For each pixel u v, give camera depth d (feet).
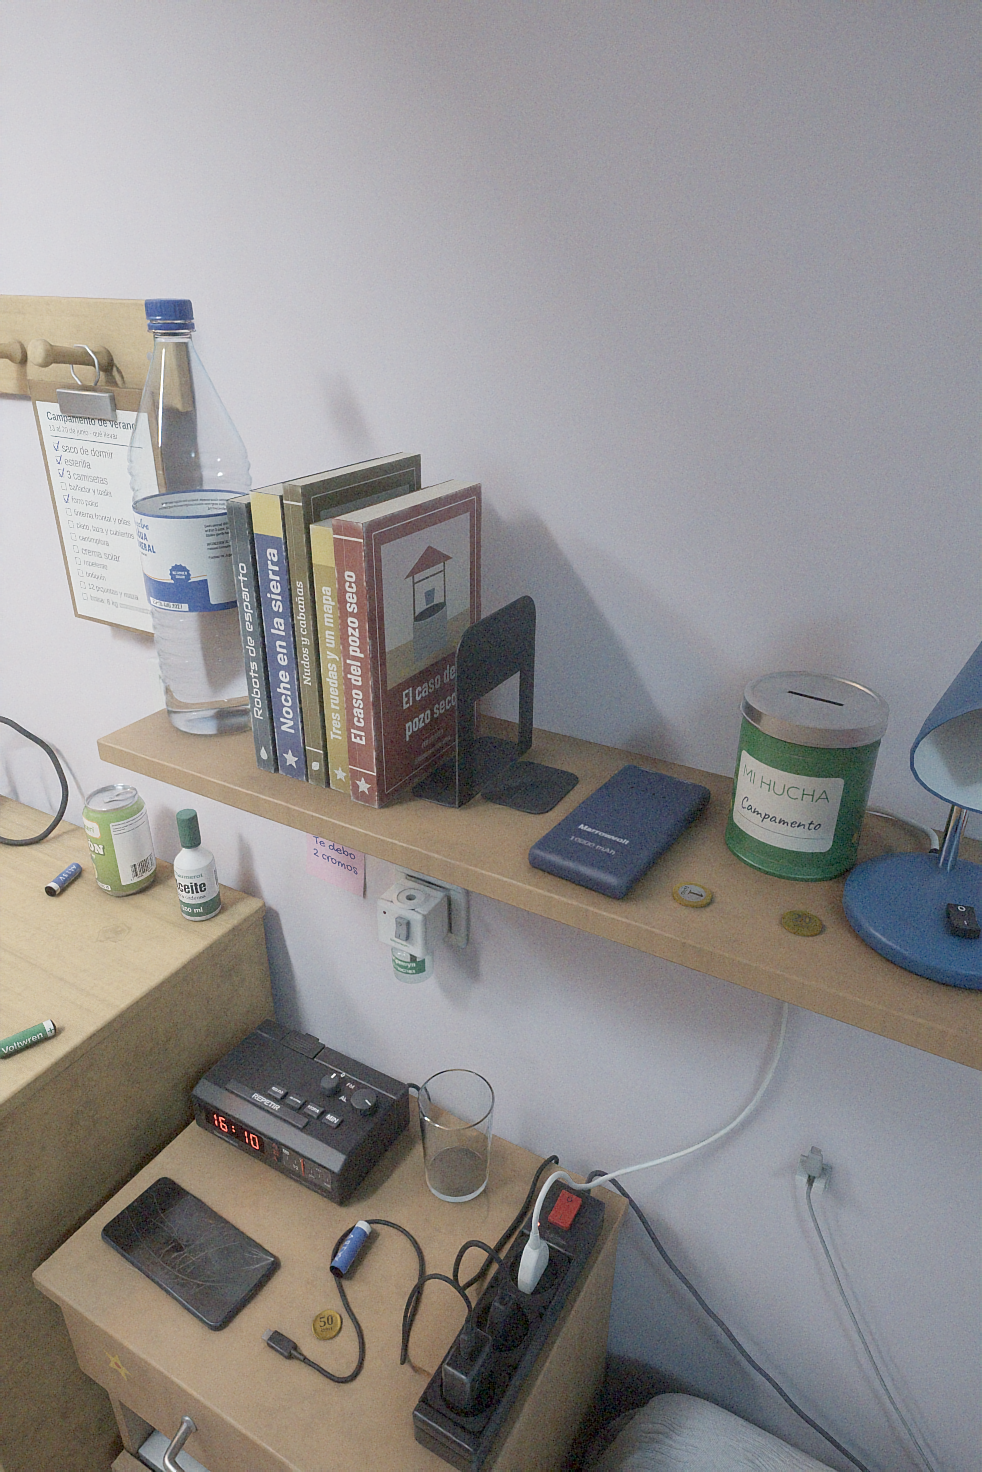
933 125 1.649
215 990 3.345
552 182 2.007
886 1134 2.524
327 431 2.551
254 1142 2.989
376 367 2.398
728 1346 3.182
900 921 1.684
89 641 3.447
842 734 1.747
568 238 2.035
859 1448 3.052
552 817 2.109
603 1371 3.352
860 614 2.033
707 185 1.862
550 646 2.460
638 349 2.052
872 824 2.097
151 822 3.699
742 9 1.722
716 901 1.835
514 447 2.291
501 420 2.281
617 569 2.279
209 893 3.292
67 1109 2.859
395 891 2.943
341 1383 2.445
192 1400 2.432
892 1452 2.983
